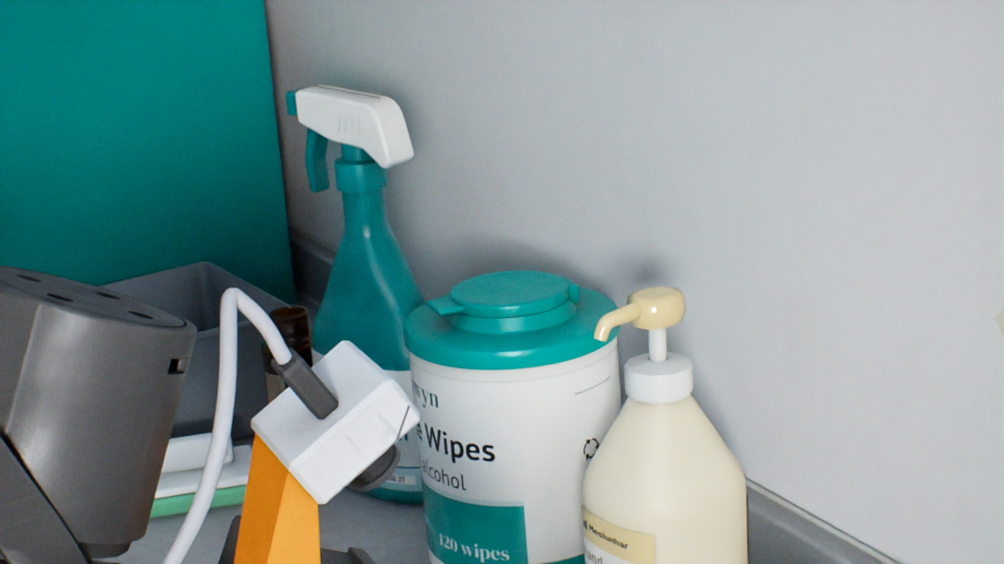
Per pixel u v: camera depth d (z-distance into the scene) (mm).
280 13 1524
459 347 924
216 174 1471
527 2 1108
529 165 1154
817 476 926
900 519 867
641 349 1071
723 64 924
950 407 813
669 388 842
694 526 842
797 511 942
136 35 1406
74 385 395
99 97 1404
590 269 1108
